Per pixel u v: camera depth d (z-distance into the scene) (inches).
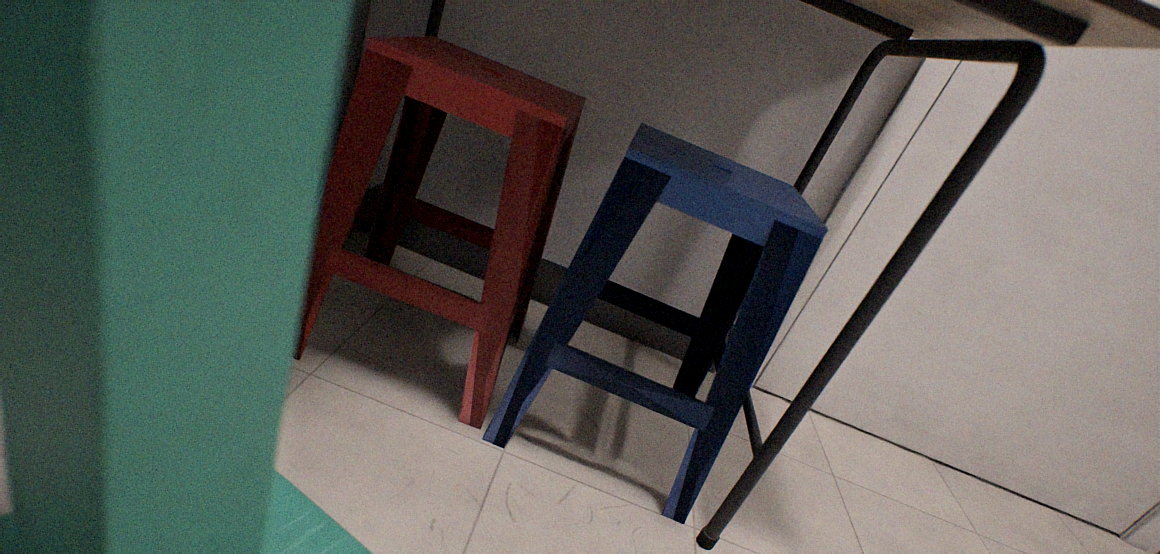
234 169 9.94
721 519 32.77
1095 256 43.84
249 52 9.11
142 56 7.96
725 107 43.38
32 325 10.73
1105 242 43.32
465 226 42.48
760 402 51.47
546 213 40.97
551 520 31.54
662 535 33.51
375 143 29.74
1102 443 50.16
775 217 27.75
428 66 28.04
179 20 8.10
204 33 8.44
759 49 41.40
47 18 7.77
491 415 37.15
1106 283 44.54
